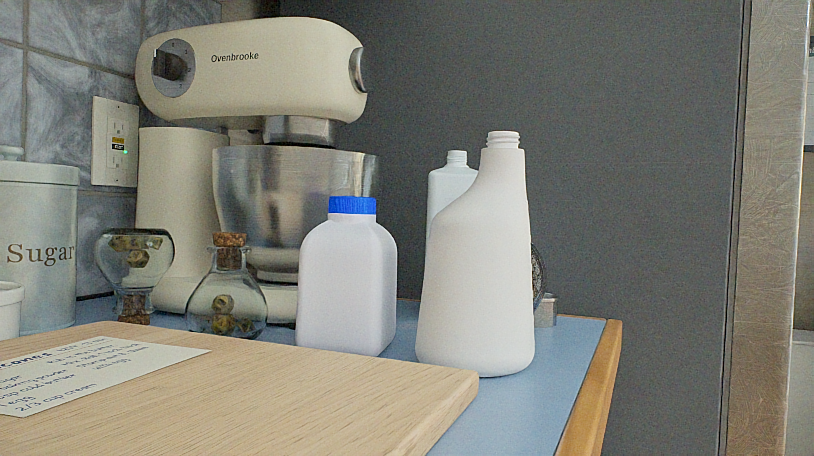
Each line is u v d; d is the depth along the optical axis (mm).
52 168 541
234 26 666
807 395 2197
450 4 883
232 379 361
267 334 579
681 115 763
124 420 286
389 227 926
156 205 719
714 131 749
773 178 725
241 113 669
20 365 371
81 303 711
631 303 790
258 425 286
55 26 692
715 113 748
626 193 790
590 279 810
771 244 726
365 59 654
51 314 548
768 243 728
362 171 640
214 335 481
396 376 381
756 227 732
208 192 747
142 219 728
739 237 740
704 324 756
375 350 485
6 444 253
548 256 831
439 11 889
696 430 761
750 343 737
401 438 277
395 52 918
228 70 659
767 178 727
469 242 440
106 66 760
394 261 532
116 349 420
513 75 847
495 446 319
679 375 768
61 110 705
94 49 742
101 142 752
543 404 395
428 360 452
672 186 769
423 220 904
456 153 723
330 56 634
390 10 921
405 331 620
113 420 285
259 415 300
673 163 768
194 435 271
